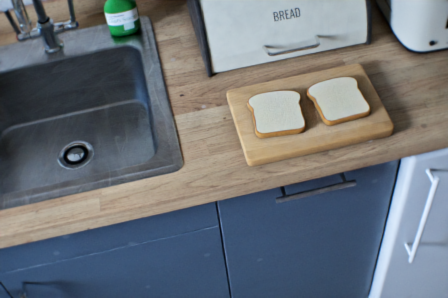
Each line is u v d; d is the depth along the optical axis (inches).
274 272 60.82
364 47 54.45
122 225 49.48
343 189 52.41
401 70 52.23
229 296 62.63
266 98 49.43
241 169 46.78
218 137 49.03
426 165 49.98
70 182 47.20
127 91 61.16
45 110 60.64
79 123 60.62
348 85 49.64
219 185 45.99
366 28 53.45
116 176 47.22
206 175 46.69
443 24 50.66
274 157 46.44
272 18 51.67
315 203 53.08
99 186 46.67
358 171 50.90
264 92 49.88
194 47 56.25
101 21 59.97
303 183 50.47
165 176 46.95
